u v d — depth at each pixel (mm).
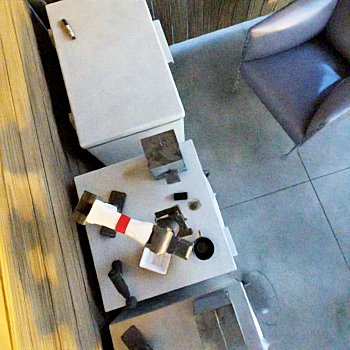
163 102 1370
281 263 1968
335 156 2113
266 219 2041
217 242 1194
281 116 1796
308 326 1870
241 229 2036
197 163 1276
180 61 2373
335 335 1849
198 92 2299
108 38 1471
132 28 1476
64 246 1089
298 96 1722
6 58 1113
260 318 1899
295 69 1748
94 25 1494
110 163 1711
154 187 1264
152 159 1065
